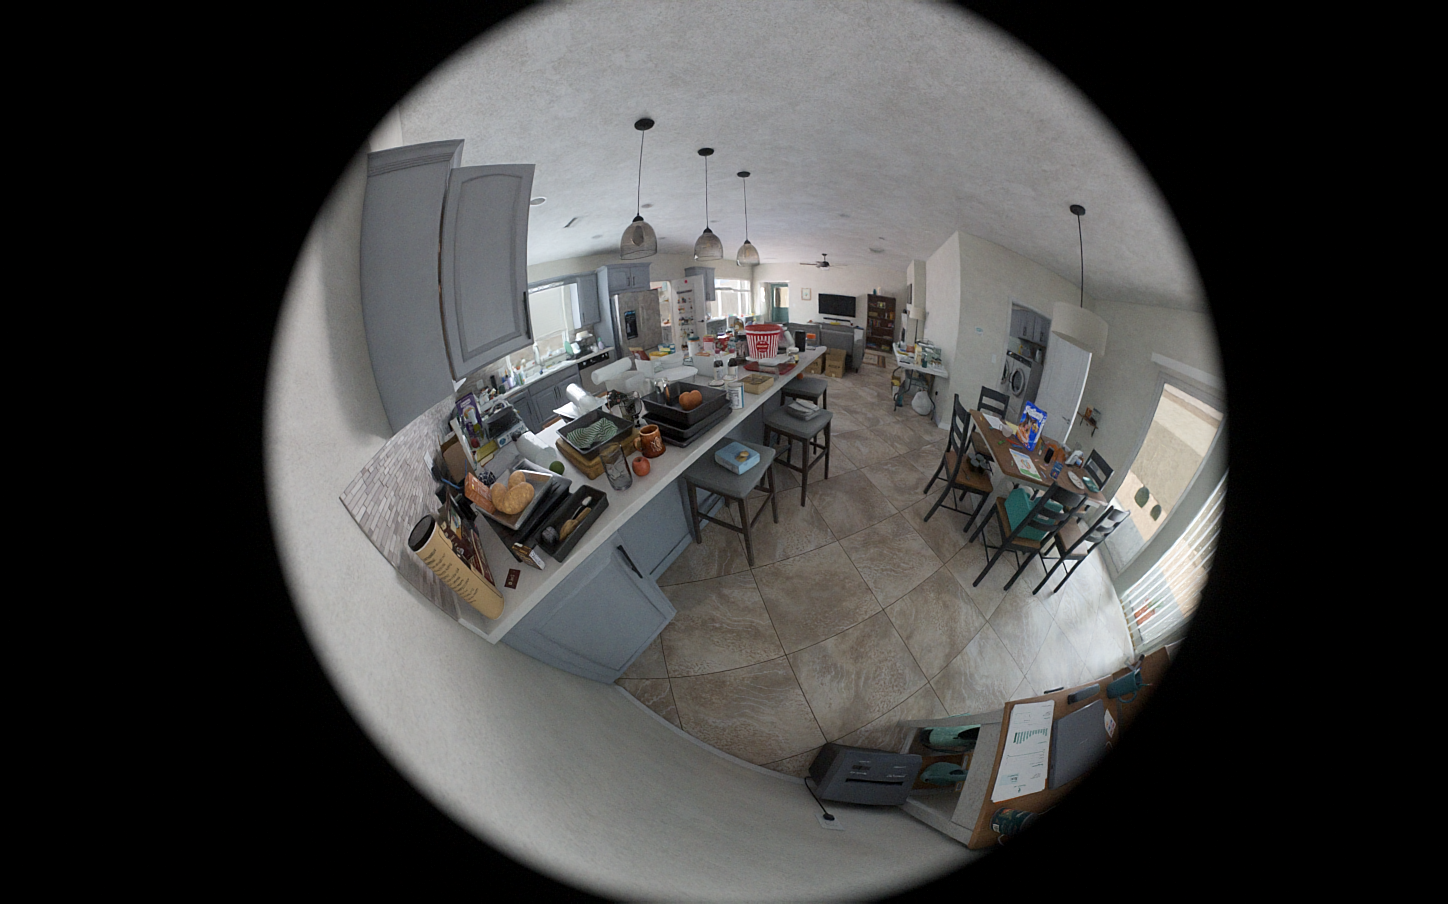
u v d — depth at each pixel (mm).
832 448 2513
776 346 1648
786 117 496
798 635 1016
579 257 2823
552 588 429
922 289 3786
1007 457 940
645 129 488
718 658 915
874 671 729
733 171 1253
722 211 2313
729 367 1476
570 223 1551
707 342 2131
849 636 957
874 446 2500
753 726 555
